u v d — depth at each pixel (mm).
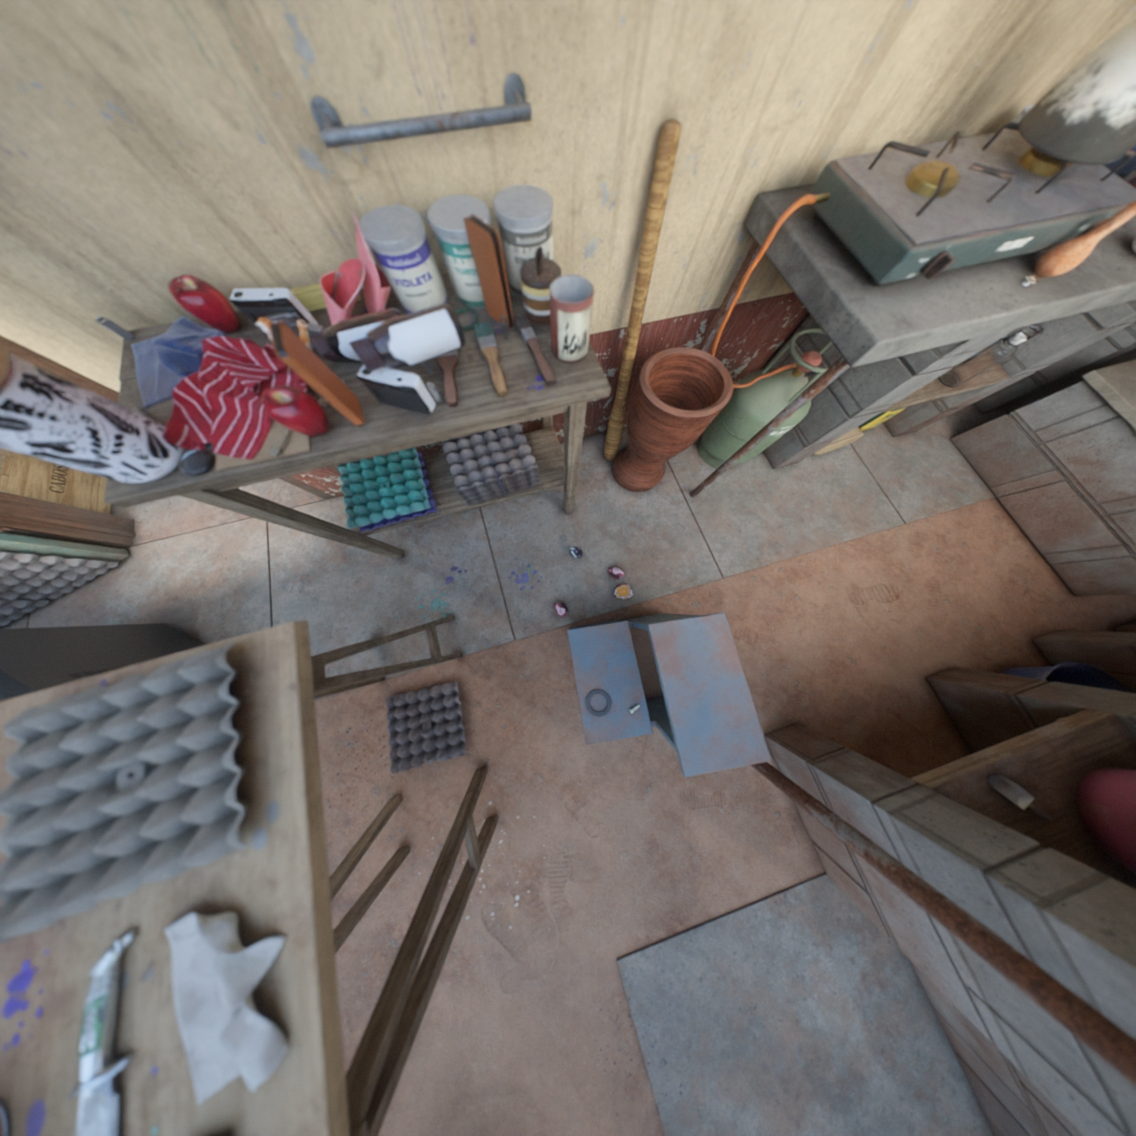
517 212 475
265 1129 296
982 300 556
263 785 377
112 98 362
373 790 1009
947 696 1075
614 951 902
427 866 953
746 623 1183
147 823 331
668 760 1046
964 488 1361
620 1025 857
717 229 697
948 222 497
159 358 490
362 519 919
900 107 579
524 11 382
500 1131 796
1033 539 1281
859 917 926
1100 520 1116
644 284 710
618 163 542
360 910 736
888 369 870
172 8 325
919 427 1386
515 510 1300
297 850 359
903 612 1204
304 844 361
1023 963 375
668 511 1308
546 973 886
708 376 871
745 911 926
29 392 339
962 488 1360
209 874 352
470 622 1163
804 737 986
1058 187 529
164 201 444
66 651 821
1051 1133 654
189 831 352
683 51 446
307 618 1159
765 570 1246
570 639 932
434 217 468
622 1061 836
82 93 354
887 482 1364
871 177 530
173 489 474
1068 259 539
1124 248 605
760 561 1249
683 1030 850
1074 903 444
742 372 1271
